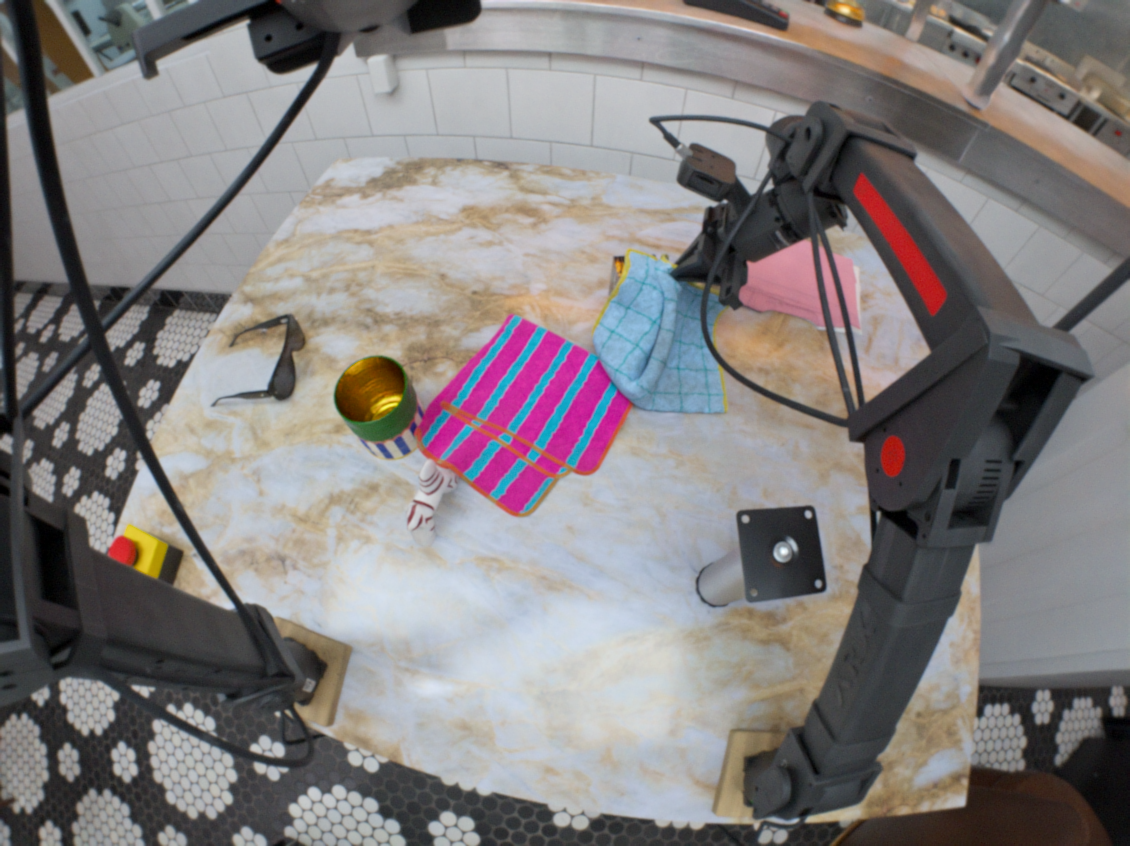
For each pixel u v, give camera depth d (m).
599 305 0.616
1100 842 0.434
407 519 0.435
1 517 0.091
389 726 0.393
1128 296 0.570
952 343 0.160
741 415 0.546
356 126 0.819
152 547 0.408
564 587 0.461
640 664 0.426
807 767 0.248
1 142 0.054
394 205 0.719
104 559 0.152
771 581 0.307
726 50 0.546
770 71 0.554
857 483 0.507
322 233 0.695
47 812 0.727
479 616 0.447
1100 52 1.645
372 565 0.467
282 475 0.509
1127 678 0.500
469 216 0.699
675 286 0.494
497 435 0.518
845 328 0.294
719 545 0.479
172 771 0.884
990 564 0.880
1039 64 1.886
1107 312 0.631
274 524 0.482
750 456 0.523
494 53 0.648
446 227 0.688
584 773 0.378
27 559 0.097
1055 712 0.909
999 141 0.477
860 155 0.238
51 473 1.297
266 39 0.110
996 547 0.875
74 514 0.134
